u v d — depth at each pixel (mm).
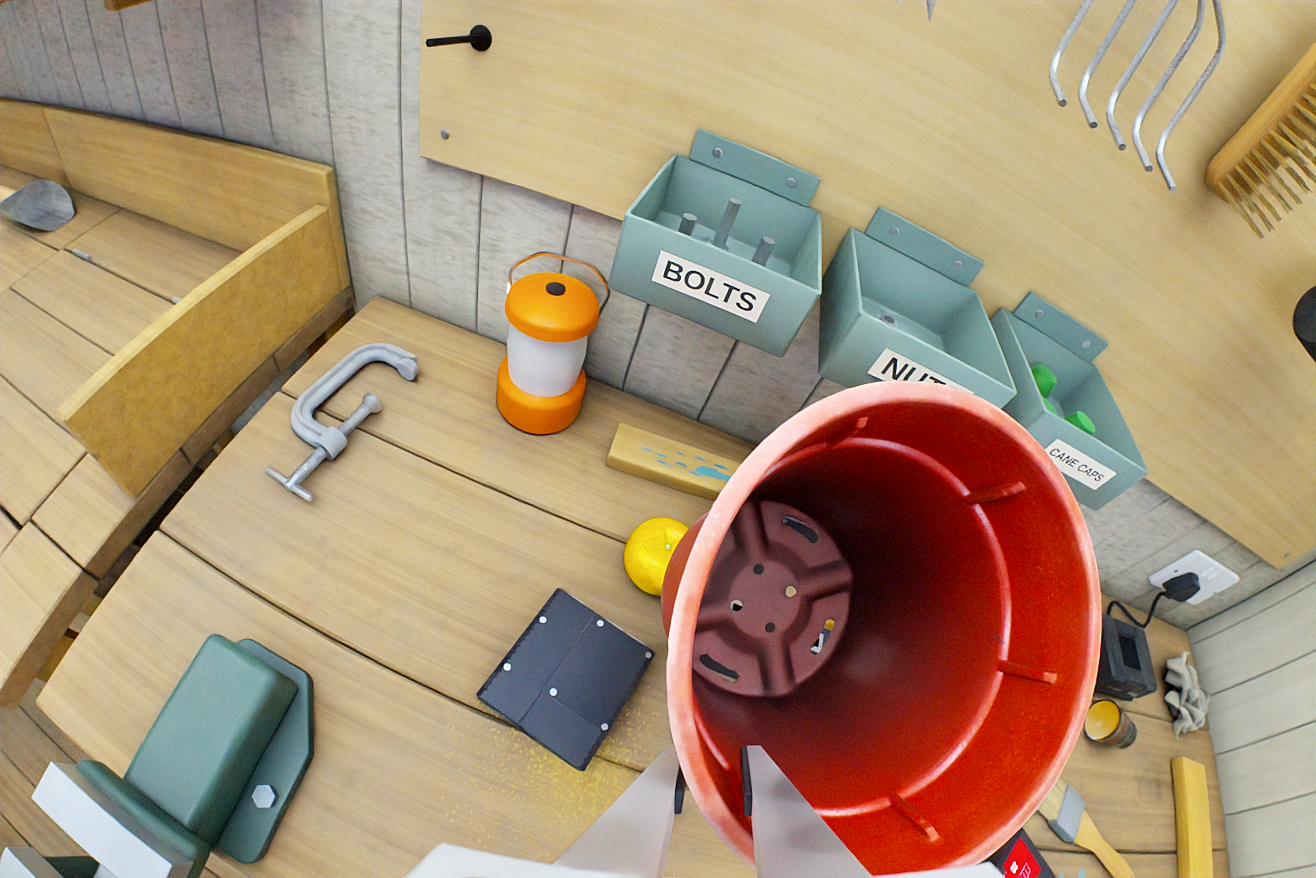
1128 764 413
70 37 367
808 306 286
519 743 334
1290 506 356
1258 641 447
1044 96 246
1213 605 526
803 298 284
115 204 559
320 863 245
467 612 384
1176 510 443
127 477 330
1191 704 479
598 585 427
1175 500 435
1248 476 361
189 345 362
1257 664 435
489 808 300
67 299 438
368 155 440
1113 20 194
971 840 124
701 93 324
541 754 333
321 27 348
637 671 367
